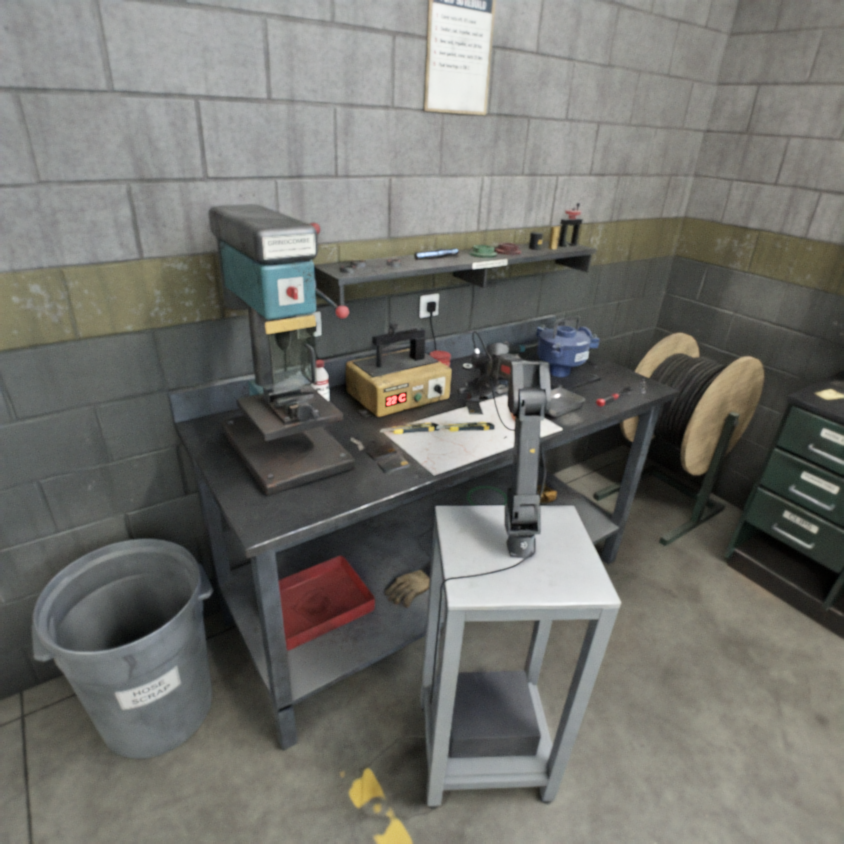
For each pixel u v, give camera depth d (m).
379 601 1.975
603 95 2.151
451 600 1.171
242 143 1.497
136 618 1.821
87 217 1.367
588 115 2.151
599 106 2.163
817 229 2.325
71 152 1.292
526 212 2.186
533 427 1.227
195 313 1.623
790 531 2.211
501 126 1.947
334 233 1.765
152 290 1.528
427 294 2.082
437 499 2.526
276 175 1.584
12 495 1.546
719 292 2.746
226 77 1.406
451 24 1.672
